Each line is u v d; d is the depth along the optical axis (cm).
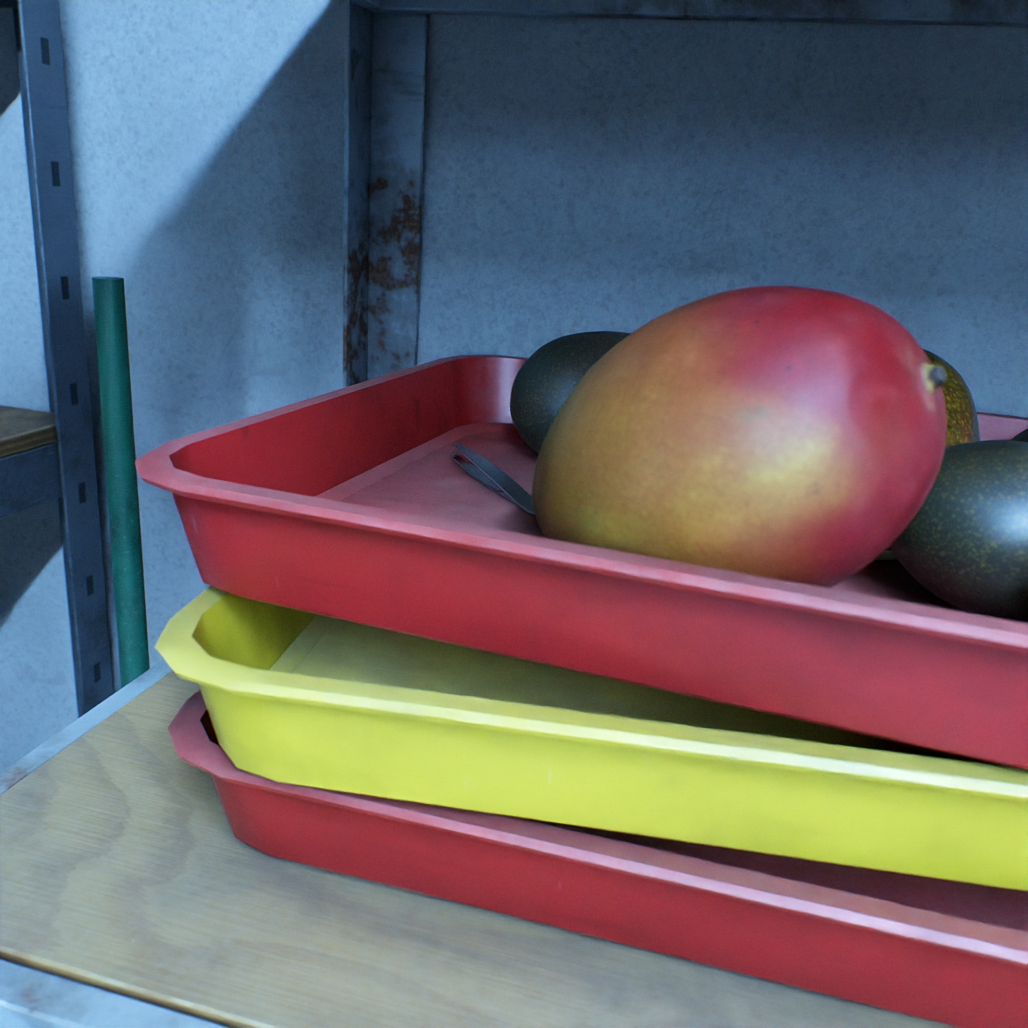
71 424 69.8
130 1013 27.0
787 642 25.2
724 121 56.7
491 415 57.3
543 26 57.8
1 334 74.8
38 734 86.4
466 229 62.7
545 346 48.7
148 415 73.4
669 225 59.2
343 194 64.2
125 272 70.3
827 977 28.2
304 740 28.4
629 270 60.7
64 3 65.5
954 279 55.9
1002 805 25.5
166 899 31.1
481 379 56.8
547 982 28.8
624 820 27.9
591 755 26.9
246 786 31.6
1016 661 23.3
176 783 37.1
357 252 62.1
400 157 61.5
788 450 23.9
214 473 34.9
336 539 29.0
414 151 61.1
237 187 66.1
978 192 54.3
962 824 26.0
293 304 67.5
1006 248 54.7
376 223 63.2
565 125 59.2
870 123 54.7
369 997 27.8
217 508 30.1
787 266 58.1
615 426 26.5
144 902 30.9
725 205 58.0
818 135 55.6
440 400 53.4
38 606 82.0
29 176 67.0
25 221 71.3
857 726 25.6
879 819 26.4
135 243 69.4
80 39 66.0
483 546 26.2
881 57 53.6
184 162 66.6
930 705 24.6
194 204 67.3
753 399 24.2
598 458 27.0
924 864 26.9
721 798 26.9
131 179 68.0
